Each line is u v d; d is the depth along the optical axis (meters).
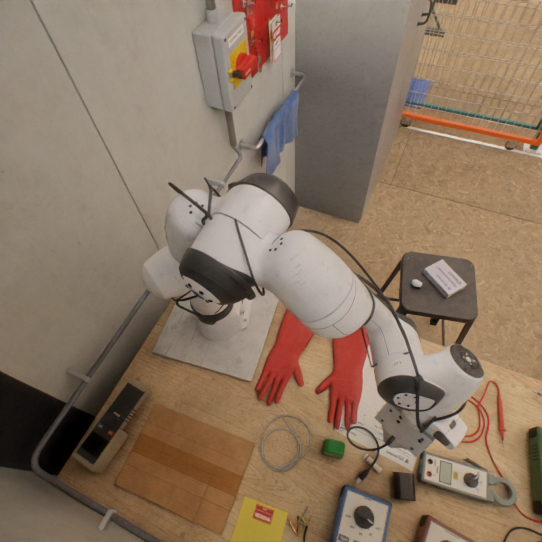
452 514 0.883
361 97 1.740
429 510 0.890
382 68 1.598
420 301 1.398
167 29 0.925
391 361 0.676
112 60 0.806
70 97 0.743
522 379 1.037
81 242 0.893
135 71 0.875
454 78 3.198
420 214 2.446
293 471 0.947
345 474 0.937
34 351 0.869
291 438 0.987
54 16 0.663
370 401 1.026
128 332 1.200
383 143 2.136
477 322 2.036
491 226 2.367
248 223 0.533
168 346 1.129
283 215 0.564
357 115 1.821
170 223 0.603
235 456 0.968
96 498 0.937
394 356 0.680
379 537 0.821
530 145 2.696
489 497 0.876
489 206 2.452
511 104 2.981
